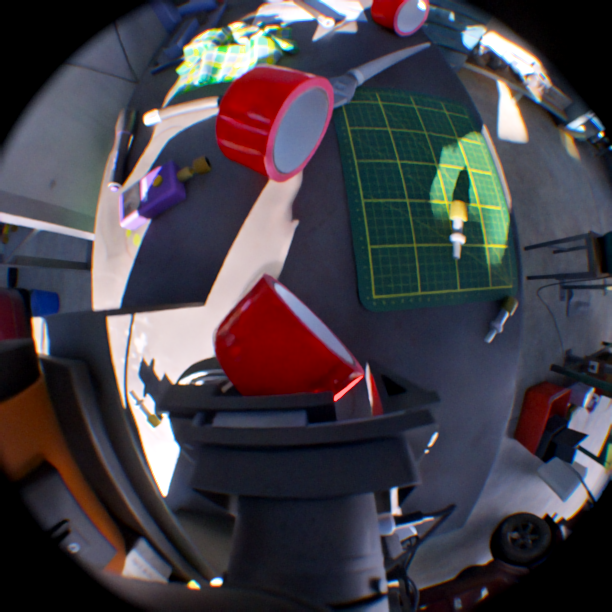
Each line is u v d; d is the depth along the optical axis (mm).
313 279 212
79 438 77
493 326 193
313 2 172
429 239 200
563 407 772
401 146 194
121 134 189
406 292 205
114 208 222
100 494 82
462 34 421
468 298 201
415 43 174
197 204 215
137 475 99
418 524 225
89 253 509
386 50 182
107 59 128
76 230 232
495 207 191
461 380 209
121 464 100
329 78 179
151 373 231
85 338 94
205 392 93
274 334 112
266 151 132
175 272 221
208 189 213
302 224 210
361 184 201
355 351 214
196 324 223
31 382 51
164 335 226
